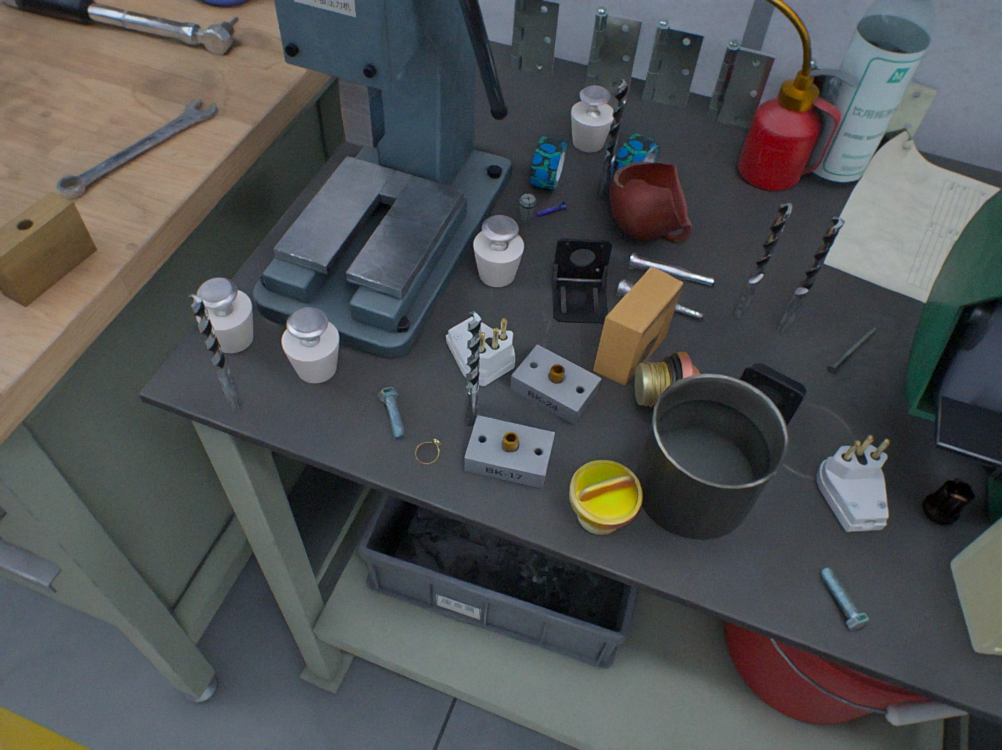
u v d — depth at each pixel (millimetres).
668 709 1057
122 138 818
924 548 606
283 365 682
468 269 757
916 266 783
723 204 826
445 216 723
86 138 815
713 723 1049
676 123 904
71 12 919
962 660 557
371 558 1035
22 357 651
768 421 579
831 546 604
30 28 926
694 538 599
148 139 809
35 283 680
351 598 1127
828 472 620
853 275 774
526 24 905
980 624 556
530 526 604
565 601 1106
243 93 870
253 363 682
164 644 1077
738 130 901
